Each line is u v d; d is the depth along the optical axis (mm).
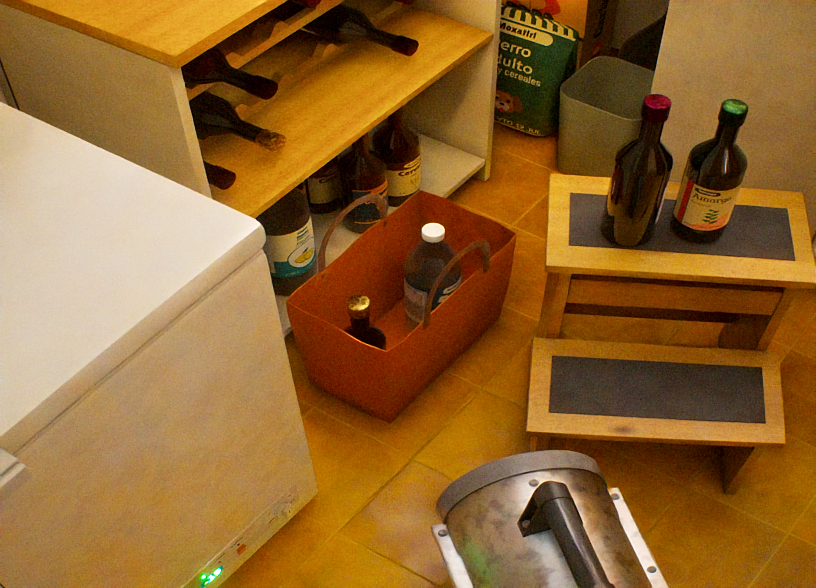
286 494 1693
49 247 1145
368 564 1777
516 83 2294
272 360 1385
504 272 1931
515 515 1493
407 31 1966
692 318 1966
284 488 1680
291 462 1640
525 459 1549
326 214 2184
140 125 1467
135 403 1173
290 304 1767
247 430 1447
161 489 1341
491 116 2170
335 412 1973
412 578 1759
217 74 1603
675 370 1730
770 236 1619
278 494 1674
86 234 1156
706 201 1520
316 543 1803
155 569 1466
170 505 1388
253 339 1311
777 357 1744
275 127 1799
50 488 1125
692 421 1669
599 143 2193
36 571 1197
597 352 1757
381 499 1857
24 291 1106
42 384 1030
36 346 1060
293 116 1816
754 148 1898
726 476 1845
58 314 1086
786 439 1917
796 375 2008
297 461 1657
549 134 2438
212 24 1321
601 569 1316
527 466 1540
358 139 1939
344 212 1760
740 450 1770
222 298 1196
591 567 1313
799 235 1622
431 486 1873
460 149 2300
